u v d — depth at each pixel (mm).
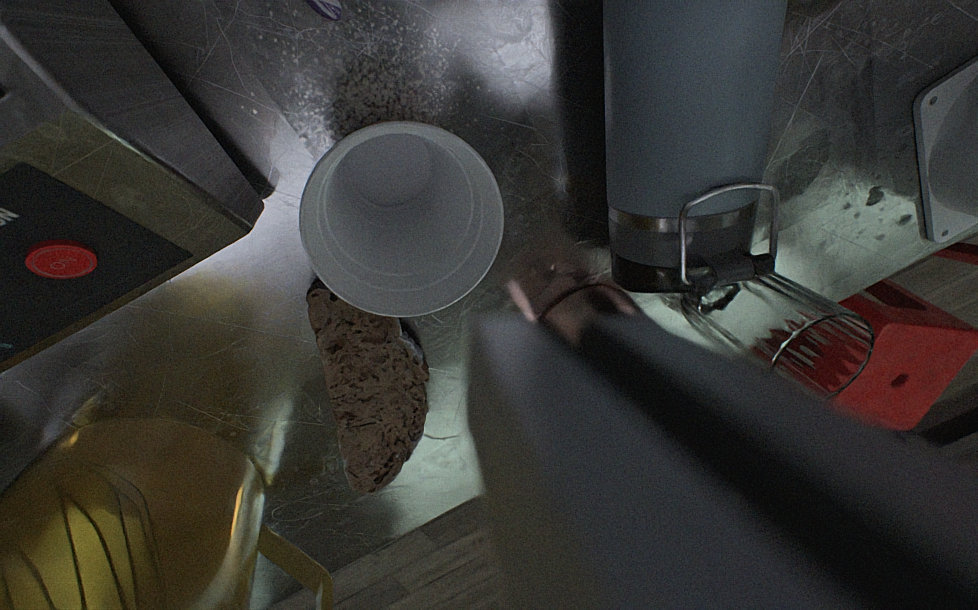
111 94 181
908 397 1048
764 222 356
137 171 188
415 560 1682
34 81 156
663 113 230
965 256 1129
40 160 170
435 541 1656
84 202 189
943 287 1555
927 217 379
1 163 166
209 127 262
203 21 241
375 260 236
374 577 1682
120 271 225
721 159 233
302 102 265
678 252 257
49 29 167
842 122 331
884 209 371
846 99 324
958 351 1007
